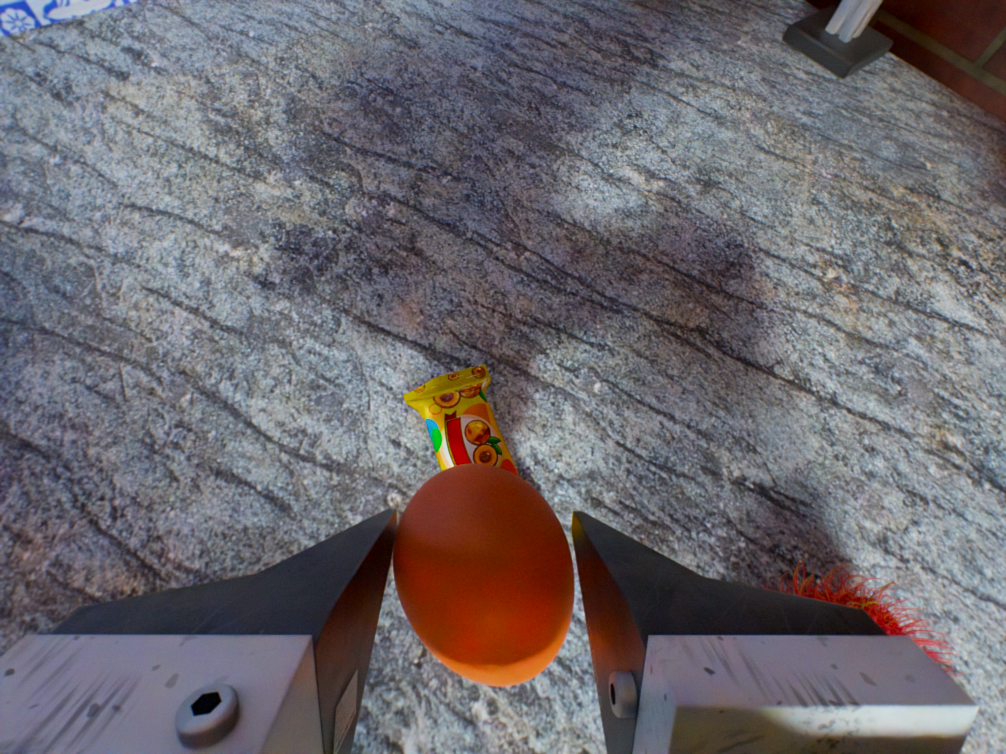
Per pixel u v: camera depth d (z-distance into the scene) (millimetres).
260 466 214
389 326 250
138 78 318
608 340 258
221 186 283
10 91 303
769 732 62
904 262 301
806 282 287
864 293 287
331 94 326
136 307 243
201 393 226
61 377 224
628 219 298
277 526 203
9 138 286
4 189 269
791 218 310
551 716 182
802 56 394
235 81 324
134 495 204
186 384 228
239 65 332
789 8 426
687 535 216
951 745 63
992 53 481
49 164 279
